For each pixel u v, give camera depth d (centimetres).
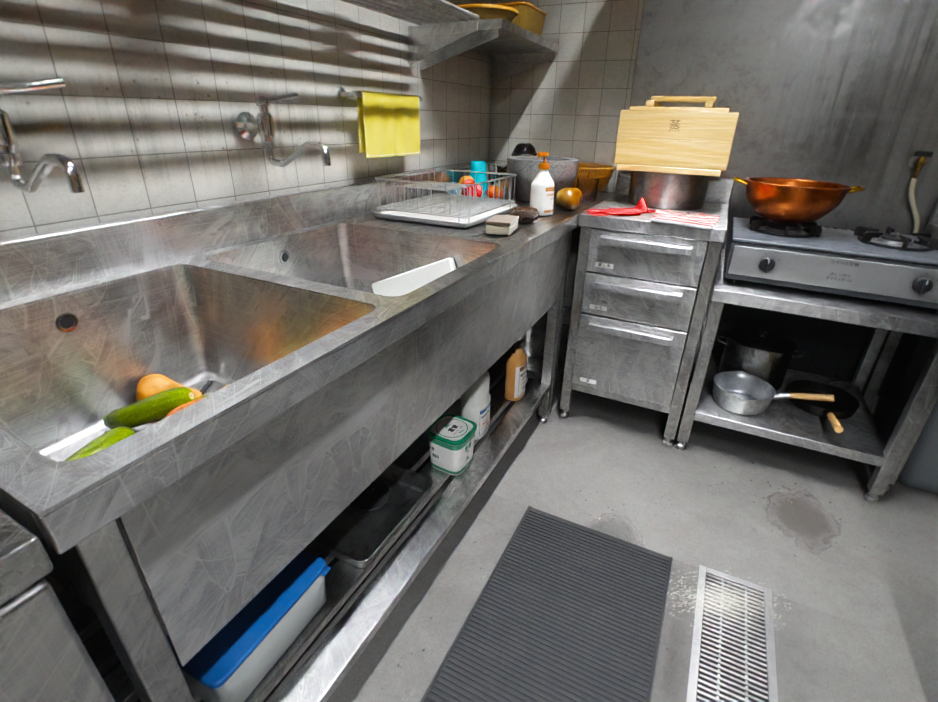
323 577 93.1
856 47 153.3
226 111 104.0
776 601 117.7
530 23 175.5
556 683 99.2
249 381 53.1
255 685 80.8
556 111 202.7
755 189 145.2
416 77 161.8
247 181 112.6
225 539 53.5
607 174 185.6
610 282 158.6
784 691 98.4
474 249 118.6
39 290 77.6
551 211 149.4
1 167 72.7
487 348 112.9
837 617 113.8
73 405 82.7
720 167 152.8
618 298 160.4
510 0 194.3
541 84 201.3
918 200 160.6
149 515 44.5
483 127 212.5
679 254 143.4
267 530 59.3
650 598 117.7
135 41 85.3
